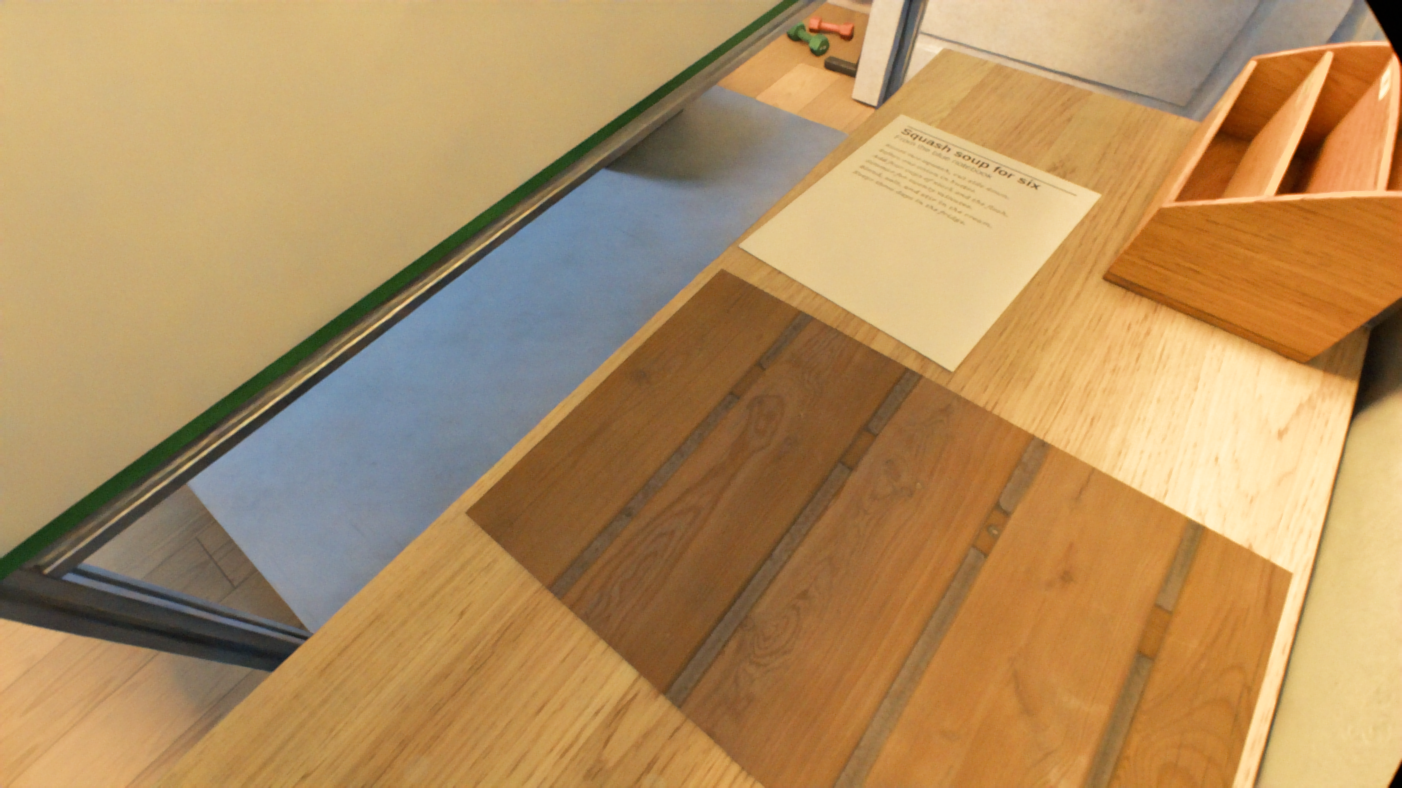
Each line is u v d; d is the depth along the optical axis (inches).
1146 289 18.36
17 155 11.73
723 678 13.08
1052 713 12.40
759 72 85.26
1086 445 15.83
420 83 17.51
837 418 16.59
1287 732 12.55
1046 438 16.00
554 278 51.36
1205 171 21.23
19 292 12.88
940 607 13.67
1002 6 61.44
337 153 16.69
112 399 15.47
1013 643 13.18
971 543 14.46
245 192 15.37
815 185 22.24
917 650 13.20
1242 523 14.47
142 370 15.67
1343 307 15.33
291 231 16.82
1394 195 13.17
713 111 64.34
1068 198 21.18
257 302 17.12
